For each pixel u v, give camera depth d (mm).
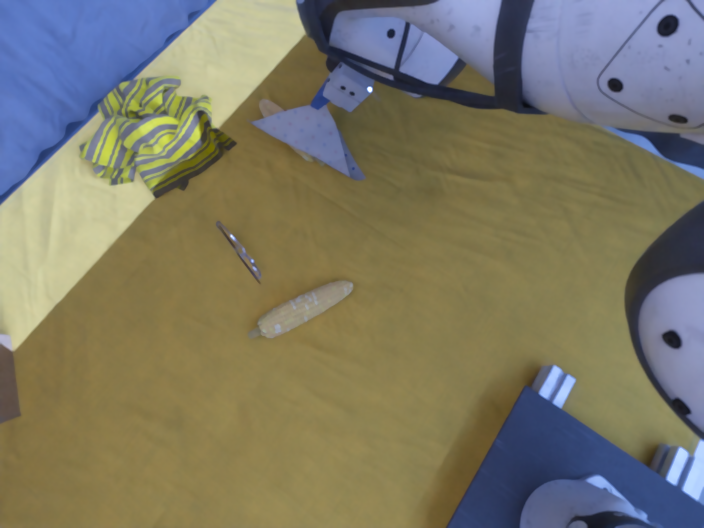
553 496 539
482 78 847
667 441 626
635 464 576
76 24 723
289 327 661
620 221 741
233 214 761
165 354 683
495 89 229
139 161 776
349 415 647
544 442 587
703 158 748
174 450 636
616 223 740
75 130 1018
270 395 659
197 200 772
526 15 189
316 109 693
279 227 751
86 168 799
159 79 815
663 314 124
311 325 693
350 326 691
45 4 659
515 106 227
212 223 757
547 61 191
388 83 308
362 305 702
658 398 646
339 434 639
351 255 731
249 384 665
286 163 793
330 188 774
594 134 799
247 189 777
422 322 691
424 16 241
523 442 588
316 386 662
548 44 186
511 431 592
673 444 625
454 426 639
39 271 734
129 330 697
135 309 708
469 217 750
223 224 755
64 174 796
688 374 119
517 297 701
